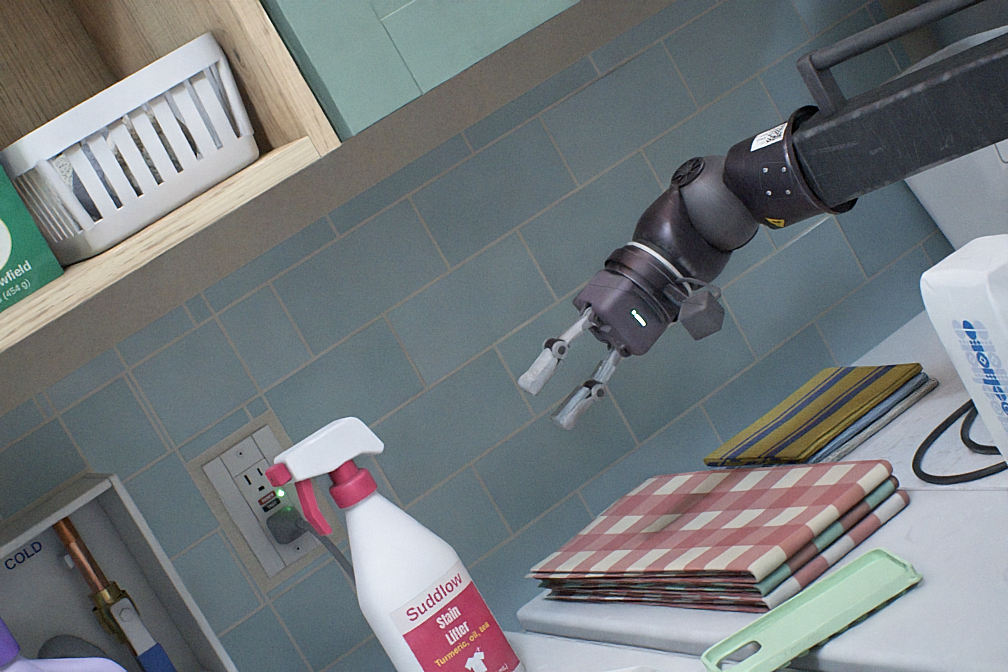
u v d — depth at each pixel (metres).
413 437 1.924
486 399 1.956
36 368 1.788
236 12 1.533
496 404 1.960
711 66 2.078
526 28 1.626
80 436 1.799
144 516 1.817
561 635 1.803
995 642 1.298
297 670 1.865
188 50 1.551
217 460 1.844
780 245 2.097
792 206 1.570
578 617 1.763
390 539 1.647
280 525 1.835
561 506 1.980
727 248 1.630
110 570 1.795
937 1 1.470
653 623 1.654
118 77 1.810
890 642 1.383
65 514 1.700
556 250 1.995
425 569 1.653
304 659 1.869
